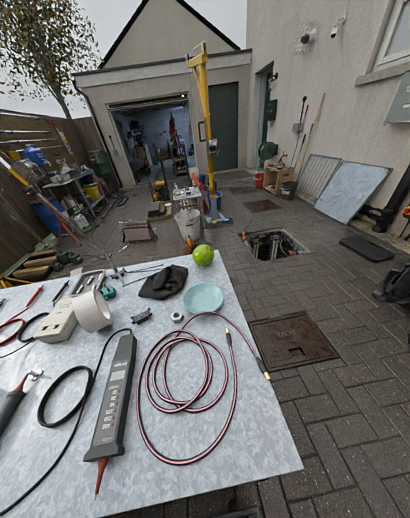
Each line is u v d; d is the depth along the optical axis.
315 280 1.555
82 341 0.455
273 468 0.252
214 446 0.272
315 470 0.734
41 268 2.144
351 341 1.116
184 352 0.400
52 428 0.319
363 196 2.063
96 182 4.211
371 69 1.928
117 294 0.578
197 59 1.806
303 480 0.717
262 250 2.744
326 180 2.721
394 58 1.720
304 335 1.183
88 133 4.654
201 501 0.708
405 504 0.648
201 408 0.311
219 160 5.589
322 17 2.303
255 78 4.251
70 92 10.381
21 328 0.500
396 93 1.632
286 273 1.666
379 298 1.297
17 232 2.494
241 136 5.193
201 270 0.623
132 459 0.276
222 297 0.486
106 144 4.807
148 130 9.331
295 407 0.901
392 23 1.687
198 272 0.616
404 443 0.762
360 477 0.706
